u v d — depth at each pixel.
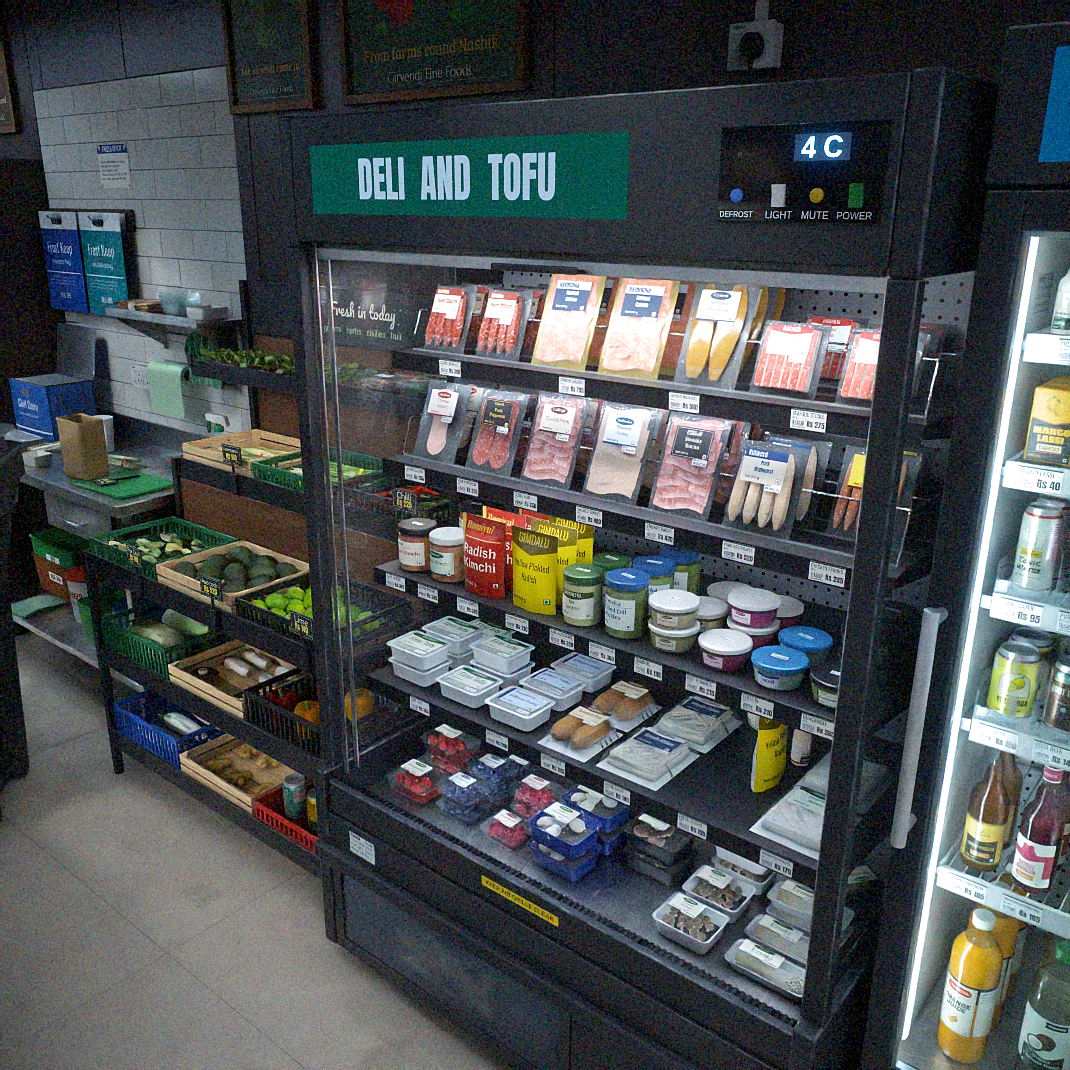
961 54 1.794
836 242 1.264
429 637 2.329
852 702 1.411
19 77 3.912
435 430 2.202
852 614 1.377
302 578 2.707
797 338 1.651
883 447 1.291
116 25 3.415
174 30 3.220
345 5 2.701
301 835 2.707
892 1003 1.613
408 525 2.235
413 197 1.709
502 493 2.010
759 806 1.830
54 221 3.938
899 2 1.837
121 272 3.672
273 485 2.891
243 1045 2.217
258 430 3.369
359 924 2.375
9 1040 2.226
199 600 2.645
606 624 1.920
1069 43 1.140
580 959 1.882
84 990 2.369
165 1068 2.157
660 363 1.825
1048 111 1.169
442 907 2.127
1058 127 1.166
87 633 3.661
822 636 1.810
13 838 2.930
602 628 1.954
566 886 2.069
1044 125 1.175
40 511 4.259
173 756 3.004
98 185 3.739
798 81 1.246
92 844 2.905
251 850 2.883
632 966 1.807
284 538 2.914
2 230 3.908
